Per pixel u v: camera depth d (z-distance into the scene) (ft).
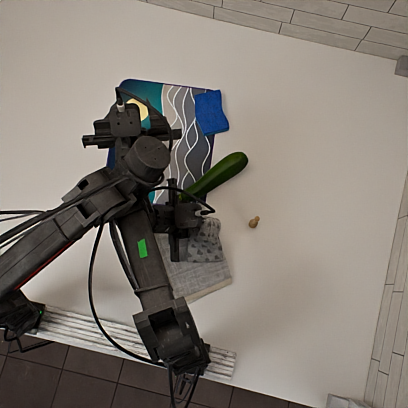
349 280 4.532
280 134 4.702
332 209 4.614
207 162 4.654
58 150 4.670
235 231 4.582
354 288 4.523
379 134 4.707
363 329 4.478
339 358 4.445
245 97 4.747
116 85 4.754
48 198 4.612
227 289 4.515
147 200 3.438
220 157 4.671
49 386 6.845
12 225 4.578
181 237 3.853
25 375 6.862
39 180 4.633
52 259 3.041
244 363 4.434
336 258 4.557
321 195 4.630
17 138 4.682
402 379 3.738
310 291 4.517
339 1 4.146
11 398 6.825
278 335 4.466
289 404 6.832
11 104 4.723
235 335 4.464
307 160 4.672
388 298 4.367
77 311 4.483
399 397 3.722
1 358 6.889
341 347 4.457
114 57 4.789
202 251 4.415
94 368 6.877
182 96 4.734
